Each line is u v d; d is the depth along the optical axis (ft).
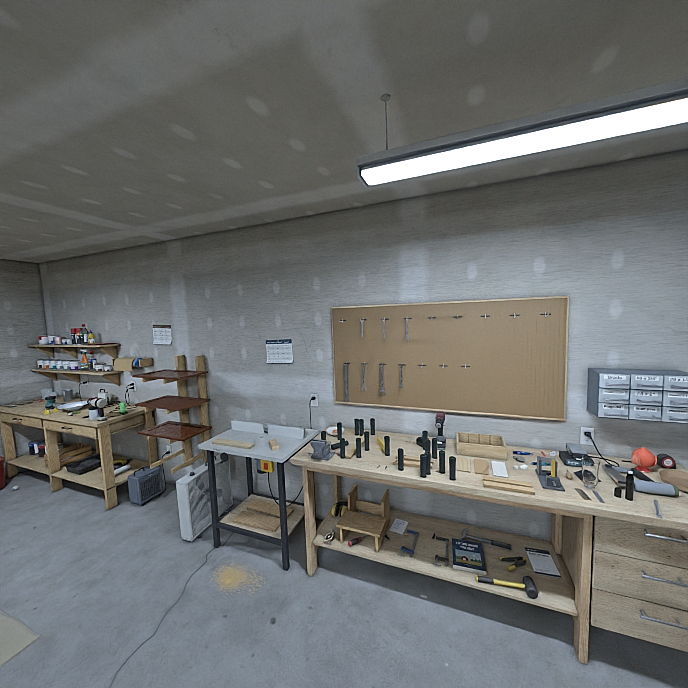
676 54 3.414
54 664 5.497
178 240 10.249
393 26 2.964
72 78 3.450
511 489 5.253
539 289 6.565
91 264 12.056
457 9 2.819
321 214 8.260
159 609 6.480
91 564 7.764
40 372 13.160
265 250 9.022
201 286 10.066
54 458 11.206
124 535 8.786
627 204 5.899
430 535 7.237
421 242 7.371
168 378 8.963
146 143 4.748
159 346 11.066
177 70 3.392
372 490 8.468
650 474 5.642
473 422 7.317
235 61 3.300
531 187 6.446
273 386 9.374
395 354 7.777
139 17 2.789
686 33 3.154
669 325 5.837
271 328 9.202
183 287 10.365
